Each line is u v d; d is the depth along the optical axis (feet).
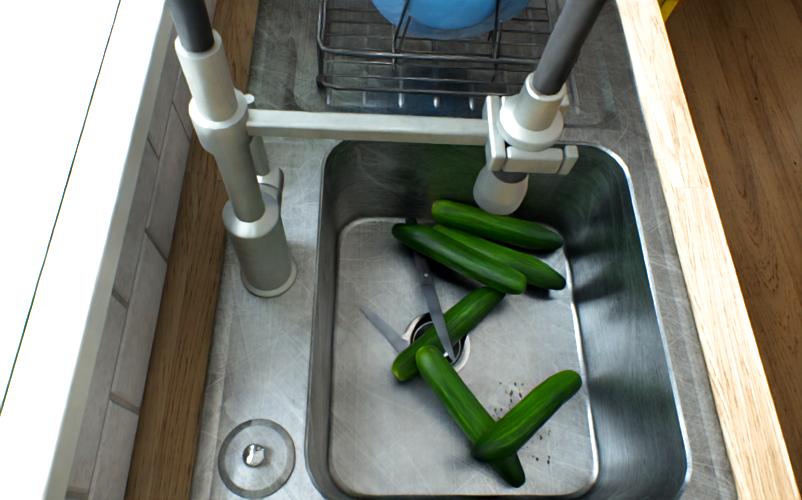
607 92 2.432
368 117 1.226
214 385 1.765
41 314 1.134
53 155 1.295
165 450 1.685
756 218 5.813
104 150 1.311
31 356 1.097
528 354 2.512
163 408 1.736
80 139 1.329
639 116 2.367
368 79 2.379
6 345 1.103
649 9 2.675
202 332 1.848
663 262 2.079
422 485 2.246
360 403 2.366
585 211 2.558
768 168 6.107
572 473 2.308
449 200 2.600
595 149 2.312
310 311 1.898
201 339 1.837
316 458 1.918
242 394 1.764
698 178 2.267
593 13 0.935
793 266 5.599
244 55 2.369
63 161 1.290
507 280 2.439
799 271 5.579
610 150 2.287
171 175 1.934
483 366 2.473
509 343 2.528
